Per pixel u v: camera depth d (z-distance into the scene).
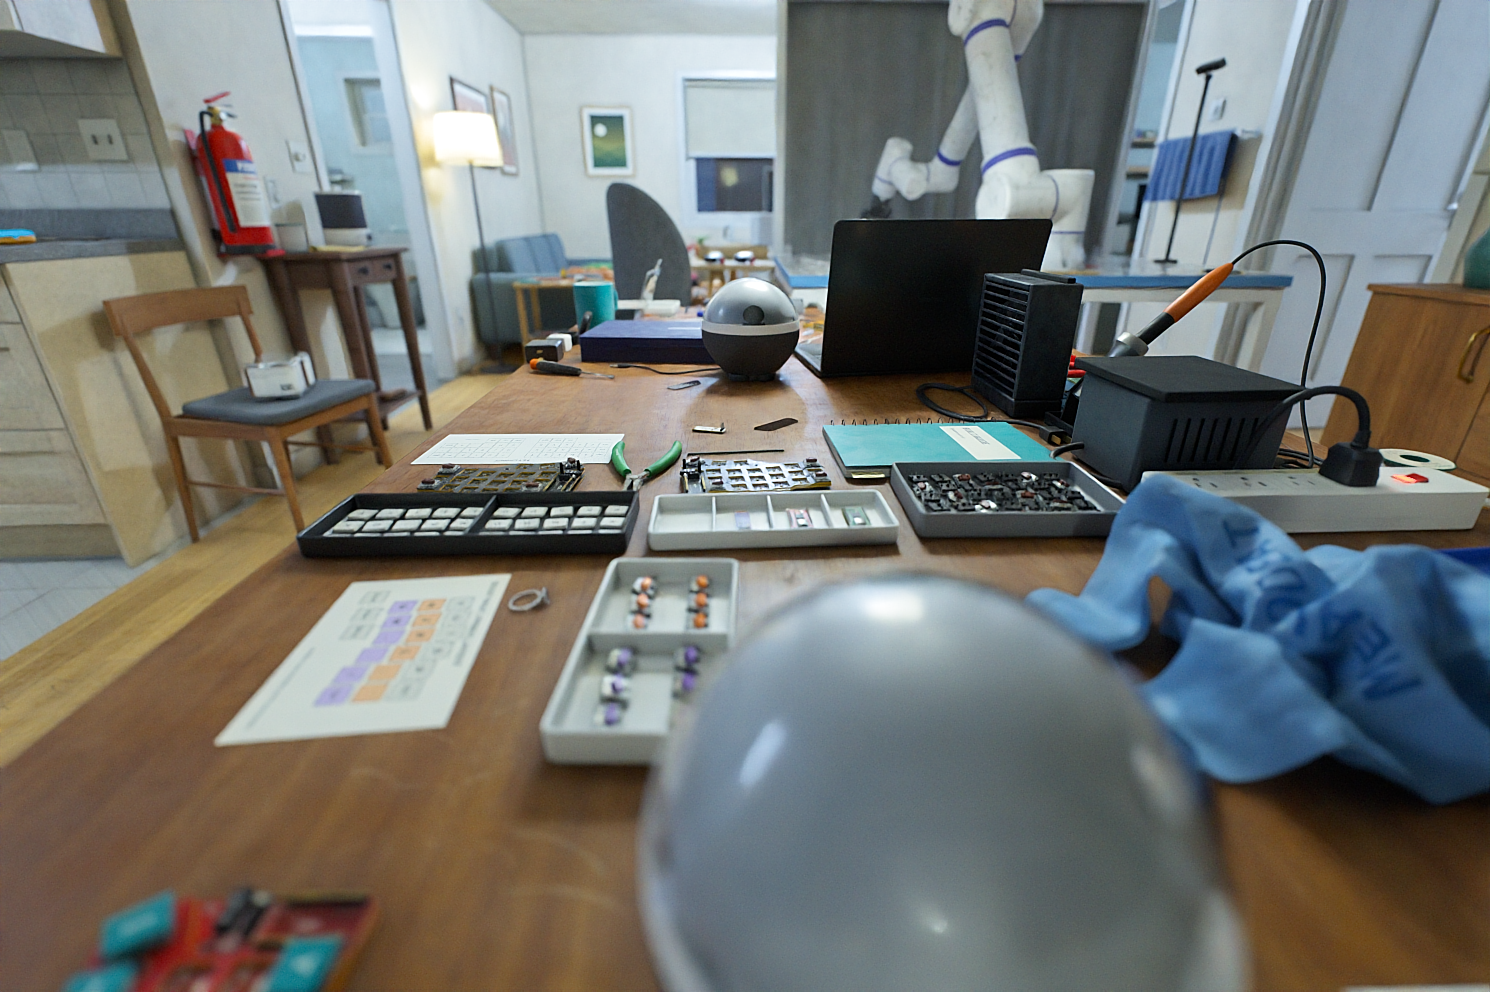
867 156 2.904
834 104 2.830
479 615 0.411
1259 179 2.838
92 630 1.667
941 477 0.592
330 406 2.070
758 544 0.492
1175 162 3.234
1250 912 0.236
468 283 4.455
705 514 0.540
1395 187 2.818
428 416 3.192
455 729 0.320
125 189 2.087
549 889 0.244
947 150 2.396
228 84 2.301
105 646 1.606
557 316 4.536
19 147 2.023
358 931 0.223
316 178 2.797
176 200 2.113
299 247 2.464
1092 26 2.722
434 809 0.277
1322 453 0.691
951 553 0.487
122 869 0.251
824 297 2.020
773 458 0.676
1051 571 0.462
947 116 2.842
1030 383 0.787
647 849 0.162
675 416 0.815
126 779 0.291
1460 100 2.708
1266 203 2.854
